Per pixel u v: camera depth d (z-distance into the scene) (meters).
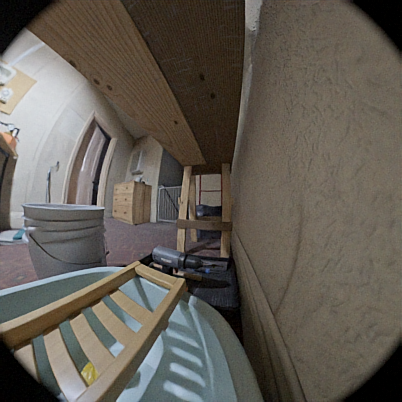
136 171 1.988
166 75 0.126
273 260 0.136
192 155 0.629
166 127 0.346
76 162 0.718
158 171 1.910
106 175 1.434
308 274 0.050
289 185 0.113
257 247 0.236
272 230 0.165
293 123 0.075
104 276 0.114
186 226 0.636
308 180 0.072
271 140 0.149
